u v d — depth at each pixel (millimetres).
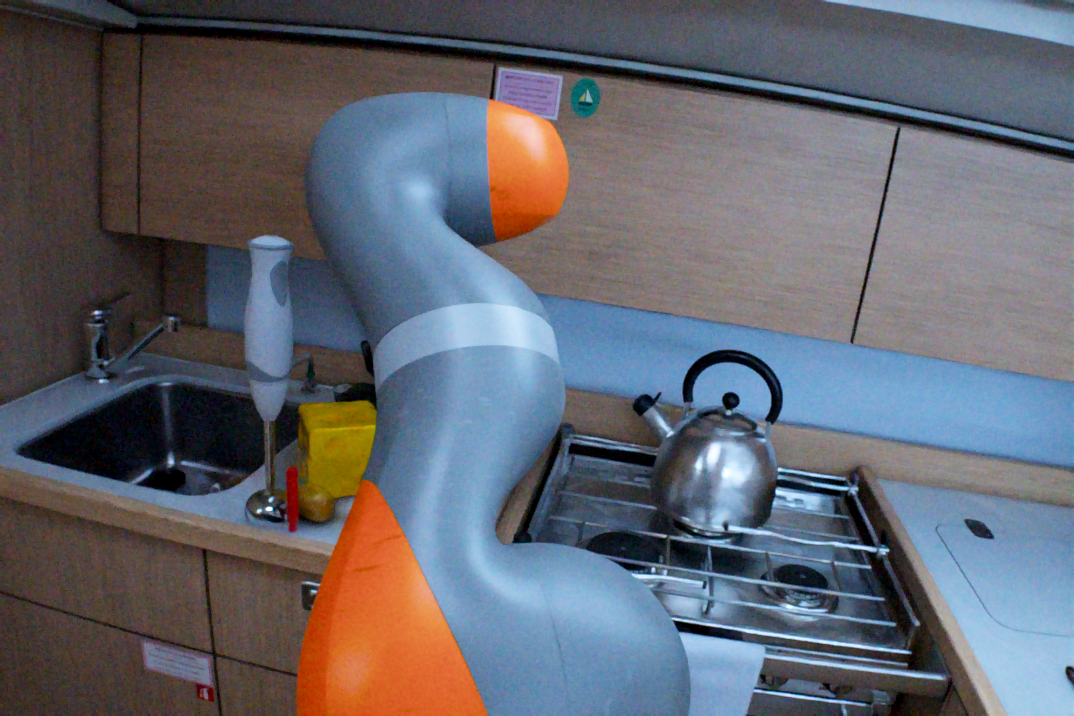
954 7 721
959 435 1351
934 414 1344
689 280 1135
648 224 1116
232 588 842
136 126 1135
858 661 858
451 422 449
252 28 1110
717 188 1092
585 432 1303
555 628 390
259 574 832
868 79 981
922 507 1185
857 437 1267
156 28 1191
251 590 840
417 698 358
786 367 1343
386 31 1107
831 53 925
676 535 1089
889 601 956
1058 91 886
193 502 879
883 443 1262
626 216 1115
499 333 490
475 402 459
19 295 1032
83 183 1129
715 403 1374
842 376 1338
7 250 993
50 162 1047
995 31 769
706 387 1367
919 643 888
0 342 1008
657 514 1144
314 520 871
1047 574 1012
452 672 364
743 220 1102
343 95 1096
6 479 815
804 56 949
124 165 1156
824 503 1252
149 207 1174
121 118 1133
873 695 866
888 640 897
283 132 1120
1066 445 1338
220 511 871
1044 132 1032
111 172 1161
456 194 576
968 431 1347
